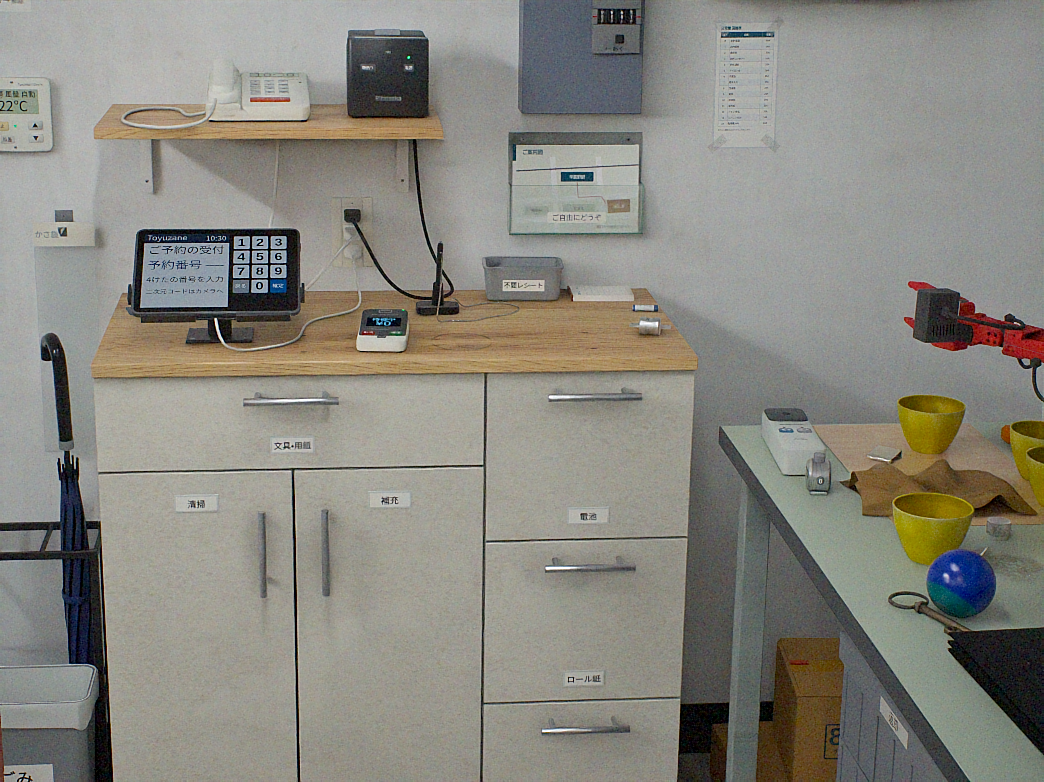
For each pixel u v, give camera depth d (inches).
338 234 129.06
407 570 116.81
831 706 126.68
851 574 91.05
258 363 111.64
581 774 122.03
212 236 116.64
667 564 118.54
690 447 116.50
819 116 130.60
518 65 127.33
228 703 118.05
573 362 113.66
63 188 126.54
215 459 113.51
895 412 137.36
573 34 124.53
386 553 116.35
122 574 114.94
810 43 129.10
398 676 118.75
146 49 124.56
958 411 108.12
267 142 127.11
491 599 117.95
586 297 128.00
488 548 116.97
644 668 120.39
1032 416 138.58
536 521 116.80
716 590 139.83
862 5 128.74
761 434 112.88
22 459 131.48
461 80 127.31
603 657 119.87
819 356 135.53
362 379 113.08
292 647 117.45
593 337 118.53
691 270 132.73
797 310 134.38
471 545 116.80
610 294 128.35
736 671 116.29
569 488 116.42
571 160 129.22
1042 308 136.29
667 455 116.49
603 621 119.17
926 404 111.46
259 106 116.67
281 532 115.25
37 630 135.12
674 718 121.61
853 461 107.92
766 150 130.88
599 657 119.84
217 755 118.96
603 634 119.42
